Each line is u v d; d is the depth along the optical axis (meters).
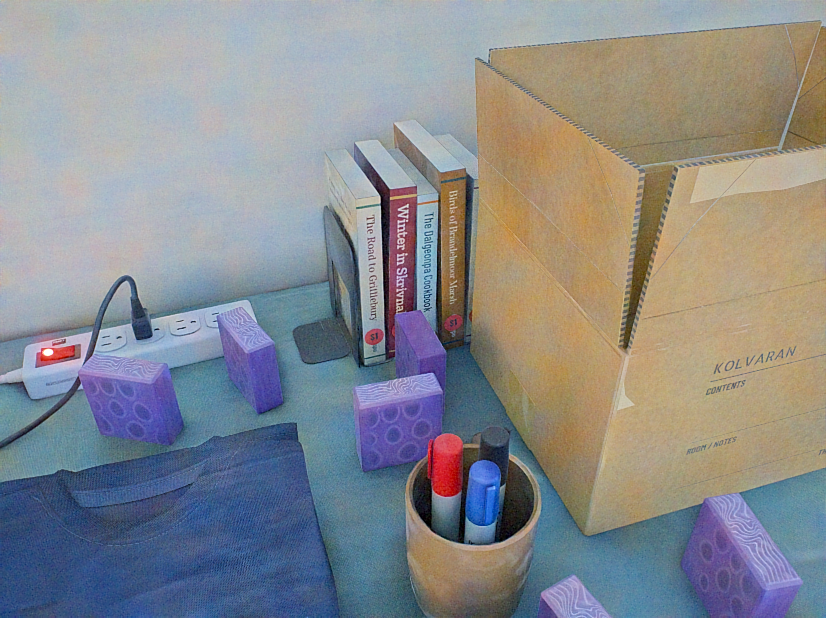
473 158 0.621
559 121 0.402
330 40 0.659
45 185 0.643
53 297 0.705
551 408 0.512
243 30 0.628
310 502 0.453
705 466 0.493
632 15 0.755
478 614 0.416
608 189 0.368
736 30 0.562
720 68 0.579
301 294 0.761
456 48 0.707
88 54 0.596
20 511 0.451
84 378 0.545
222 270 0.754
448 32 0.695
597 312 0.416
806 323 0.436
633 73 0.556
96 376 0.541
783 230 0.375
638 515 0.502
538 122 0.429
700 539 0.448
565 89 0.545
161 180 0.677
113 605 0.399
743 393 0.457
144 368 0.544
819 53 0.590
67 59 0.593
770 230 0.372
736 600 0.414
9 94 0.592
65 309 0.716
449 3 0.679
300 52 0.656
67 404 0.615
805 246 0.389
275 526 0.439
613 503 0.483
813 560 0.481
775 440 0.503
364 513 0.515
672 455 0.472
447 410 0.607
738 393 0.455
